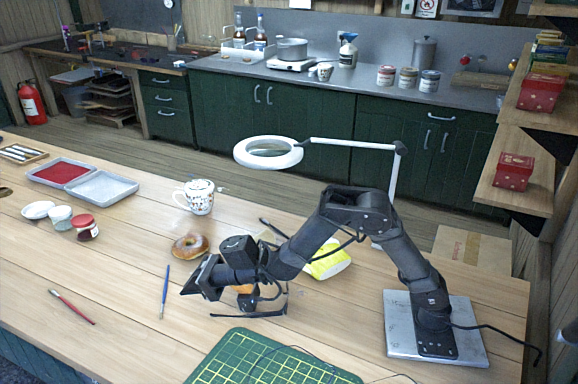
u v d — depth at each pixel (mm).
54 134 3847
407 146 2644
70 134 3848
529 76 1177
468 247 1760
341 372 861
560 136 1169
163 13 3744
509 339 936
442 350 884
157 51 3669
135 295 1049
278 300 1035
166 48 3769
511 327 965
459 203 2672
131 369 869
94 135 3829
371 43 3043
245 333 946
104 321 978
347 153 2868
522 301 1034
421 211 2775
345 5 3045
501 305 1023
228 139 3300
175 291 1061
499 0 2507
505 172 1301
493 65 2754
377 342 928
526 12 2540
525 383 916
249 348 911
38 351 1533
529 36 2587
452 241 1795
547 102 1154
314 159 3018
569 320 890
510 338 931
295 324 971
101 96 4190
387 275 1113
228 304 1025
